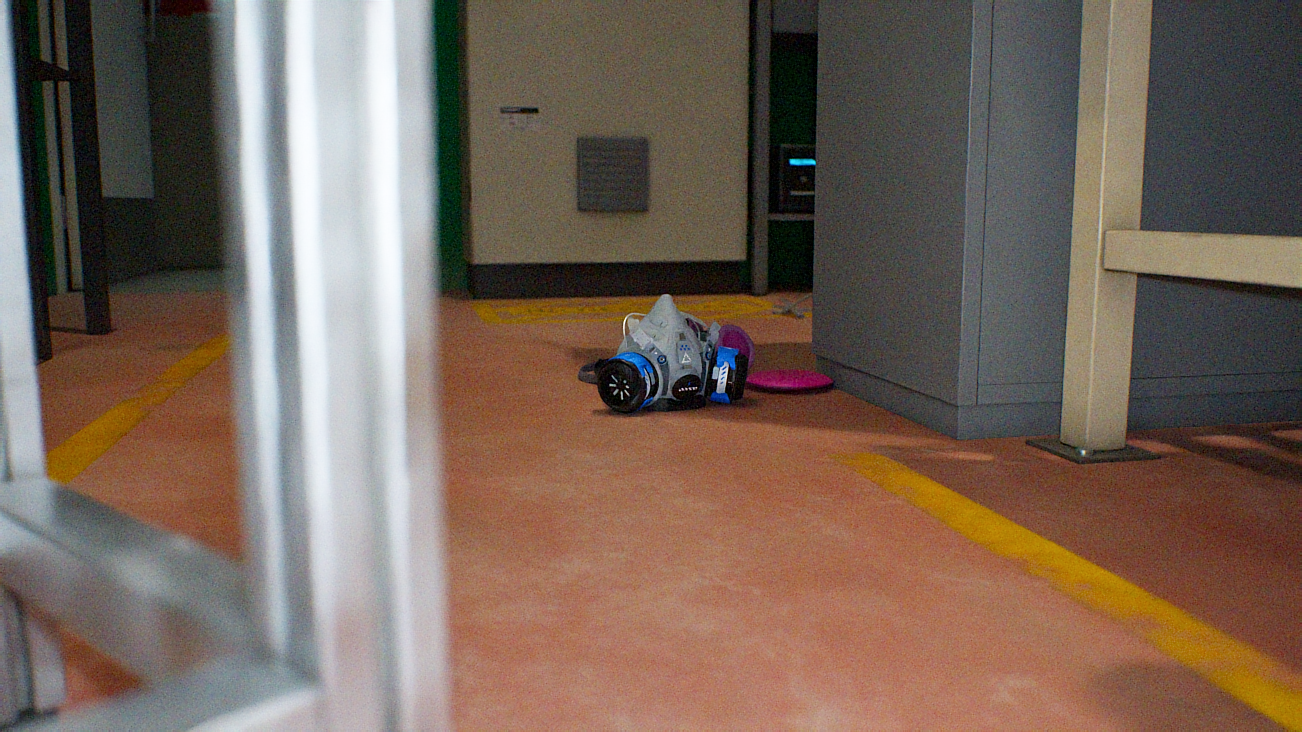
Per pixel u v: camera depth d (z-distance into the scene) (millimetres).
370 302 285
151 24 4117
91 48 2146
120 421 1311
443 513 925
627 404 1343
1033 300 1202
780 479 1040
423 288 289
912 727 543
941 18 1202
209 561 379
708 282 3159
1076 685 589
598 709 564
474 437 1228
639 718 554
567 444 1193
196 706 268
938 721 550
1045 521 899
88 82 2130
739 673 608
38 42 3091
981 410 1213
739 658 628
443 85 3291
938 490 996
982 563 794
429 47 3265
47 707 513
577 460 1118
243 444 292
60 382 1607
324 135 261
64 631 662
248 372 286
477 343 2062
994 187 1171
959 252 1184
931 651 637
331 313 268
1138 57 1071
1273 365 1291
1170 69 1199
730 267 3168
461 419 1331
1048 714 556
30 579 426
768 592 736
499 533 869
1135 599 716
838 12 1484
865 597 726
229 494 983
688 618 690
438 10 3254
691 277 3145
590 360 1837
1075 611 698
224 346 2015
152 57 4310
